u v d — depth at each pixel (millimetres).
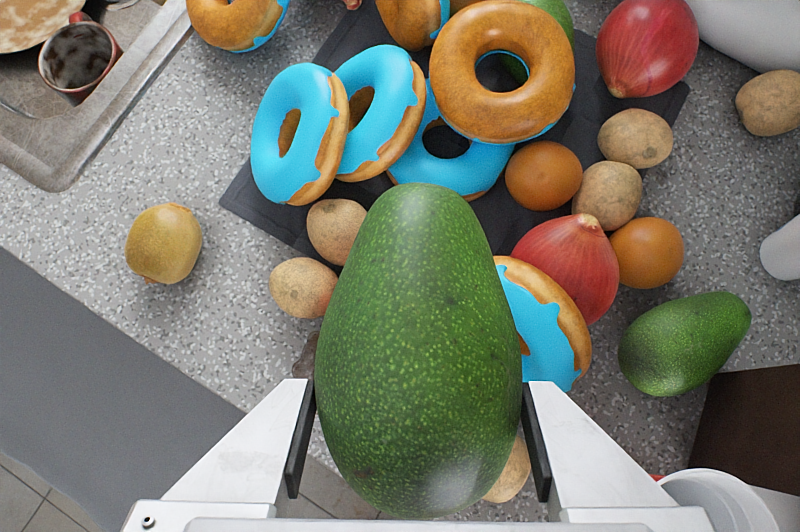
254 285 408
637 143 378
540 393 147
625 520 112
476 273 138
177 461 1254
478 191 393
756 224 413
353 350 130
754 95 403
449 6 386
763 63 413
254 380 394
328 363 135
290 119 391
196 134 434
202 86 442
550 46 359
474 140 379
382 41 447
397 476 126
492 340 131
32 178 424
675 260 363
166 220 375
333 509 1235
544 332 305
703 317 344
